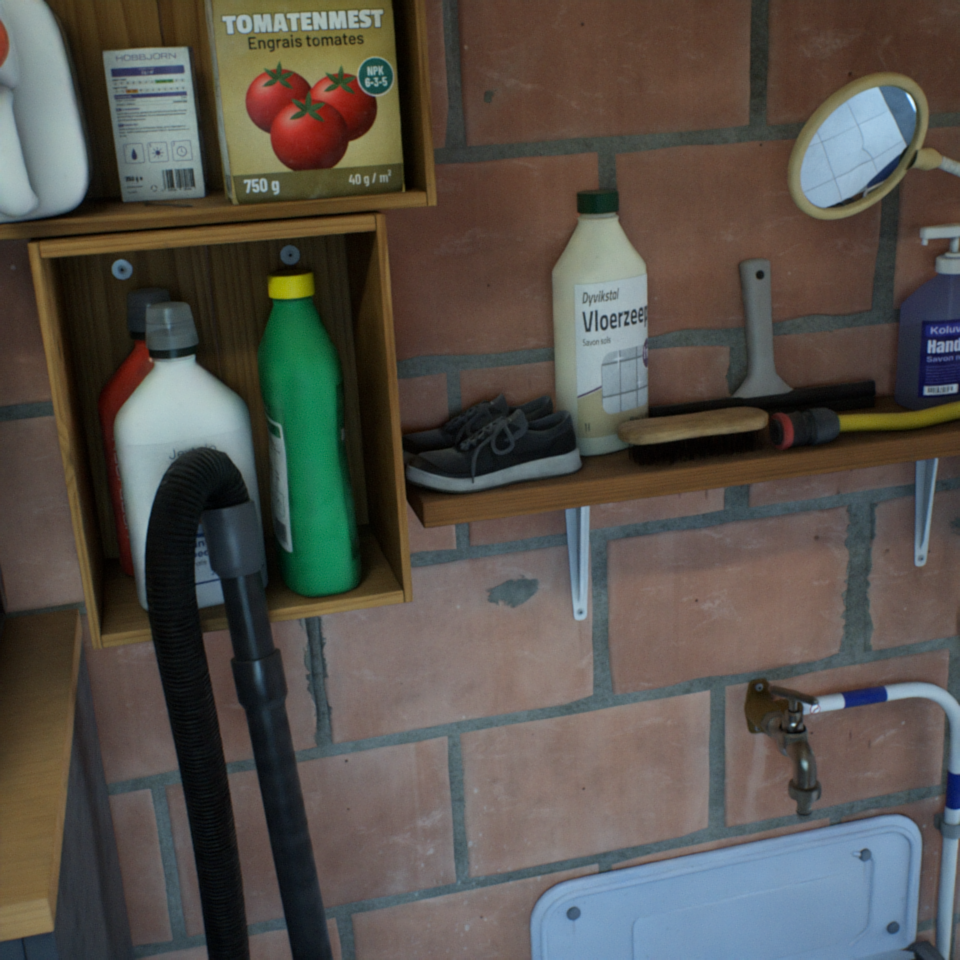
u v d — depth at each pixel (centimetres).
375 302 105.2
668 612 139.0
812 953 157.2
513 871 144.3
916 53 127.3
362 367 117.1
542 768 140.9
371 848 138.4
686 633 140.4
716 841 150.0
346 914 140.2
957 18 127.3
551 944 146.7
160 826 131.4
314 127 98.9
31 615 117.4
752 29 122.4
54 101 92.7
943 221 133.4
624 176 123.3
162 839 131.9
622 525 134.7
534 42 117.4
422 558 130.0
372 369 111.3
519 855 143.6
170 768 129.7
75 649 110.8
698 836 149.3
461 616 132.9
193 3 108.5
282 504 108.3
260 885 136.3
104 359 115.3
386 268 101.3
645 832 147.0
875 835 154.2
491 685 136.3
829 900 154.9
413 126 103.4
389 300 102.1
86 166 95.5
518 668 136.5
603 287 117.1
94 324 114.2
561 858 145.2
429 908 142.6
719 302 129.7
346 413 122.5
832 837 152.3
